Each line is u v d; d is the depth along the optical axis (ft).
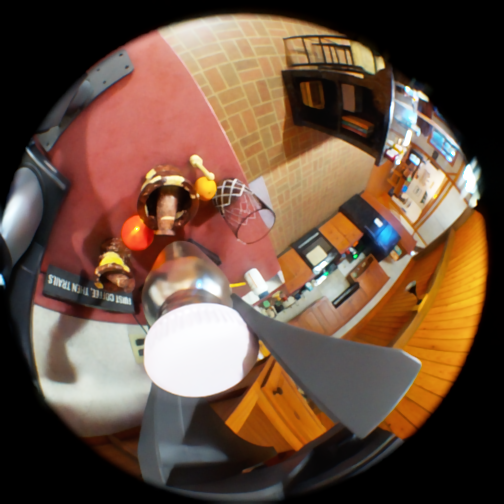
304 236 10.208
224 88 1.811
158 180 0.527
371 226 8.111
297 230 9.320
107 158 0.455
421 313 2.723
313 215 8.815
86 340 0.693
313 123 2.683
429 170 6.779
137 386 0.866
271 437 0.785
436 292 2.459
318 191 6.927
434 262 3.875
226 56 0.982
